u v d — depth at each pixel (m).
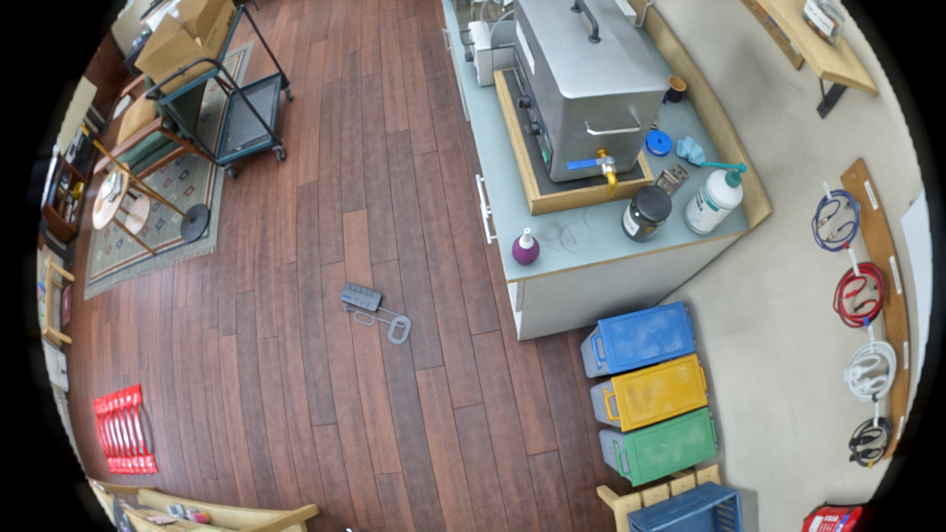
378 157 2.016
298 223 1.931
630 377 1.194
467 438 1.583
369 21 2.404
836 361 0.579
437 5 2.405
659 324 1.234
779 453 0.787
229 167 2.006
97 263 1.998
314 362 1.712
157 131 1.718
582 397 1.605
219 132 2.196
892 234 0.380
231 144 1.935
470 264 1.808
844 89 0.411
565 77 0.563
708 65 0.840
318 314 1.780
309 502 1.513
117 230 2.060
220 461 1.574
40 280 1.490
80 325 1.862
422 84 2.157
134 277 1.924
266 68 2.354
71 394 1.684
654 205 0.746
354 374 1.688
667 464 1.095
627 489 1.468
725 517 0.945
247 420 1.639
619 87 0.554
